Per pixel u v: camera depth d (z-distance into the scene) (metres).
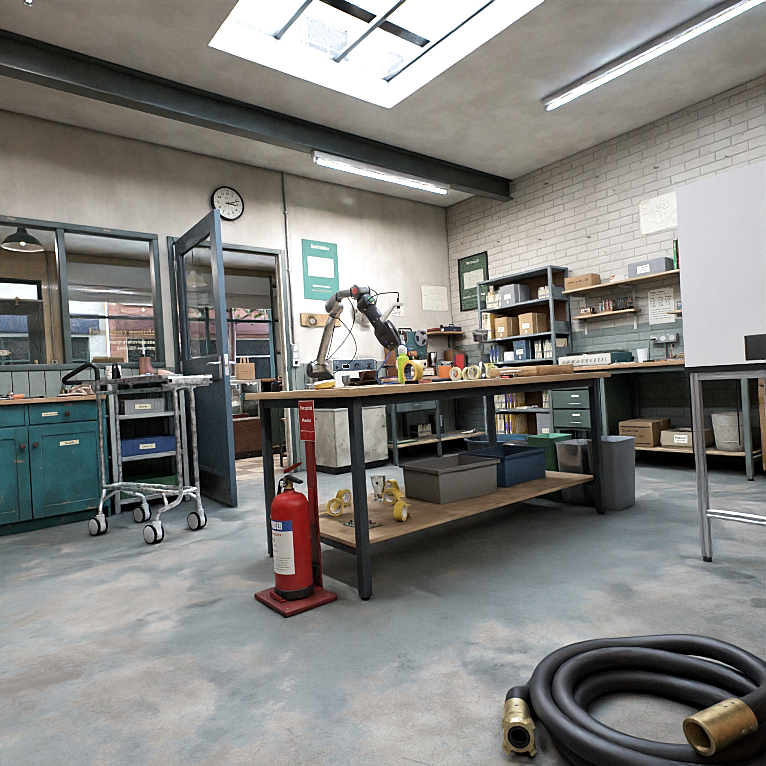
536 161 5.395
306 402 2.161
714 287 2.172
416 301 6.303
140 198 4.464
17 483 3.457
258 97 3.918
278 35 3.565
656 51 3.537
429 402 5.578
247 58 3.464
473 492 2.755
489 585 2.130
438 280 6.535
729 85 4.183
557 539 2.665
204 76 3.627
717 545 2.455
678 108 4.491
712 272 2.175
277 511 2.045
